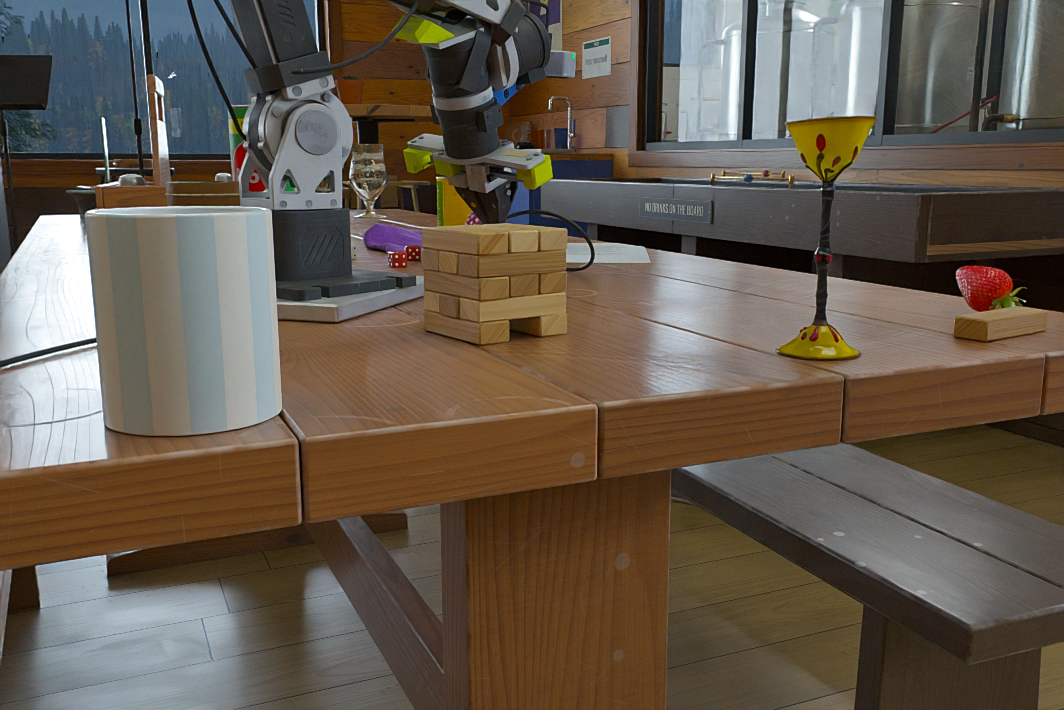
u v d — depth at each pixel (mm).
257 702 1625
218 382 449
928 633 961
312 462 448
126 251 432
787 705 1612
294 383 553
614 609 763
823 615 1927
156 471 421
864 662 1098
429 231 698
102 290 443
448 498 479
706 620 1905
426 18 941
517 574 722
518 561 721
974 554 1078
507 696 737
